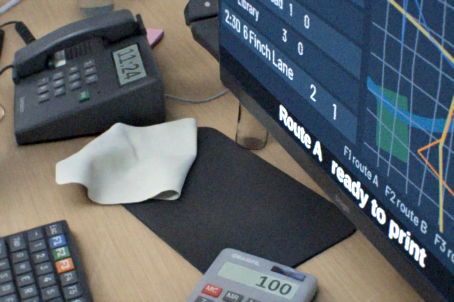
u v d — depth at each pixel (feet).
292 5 2.109
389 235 1.906
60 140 3.315
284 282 2.434
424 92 1.627
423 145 1.678
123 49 3.549
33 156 3.213
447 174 1.617
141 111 3.309
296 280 2.441
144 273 2.595
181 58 3.953
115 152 3.036
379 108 1.816
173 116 3.464
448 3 1.473
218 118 3.441
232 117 3.446
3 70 3.627
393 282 2.529
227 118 3.439
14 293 2.422
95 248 2.708
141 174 3.038
